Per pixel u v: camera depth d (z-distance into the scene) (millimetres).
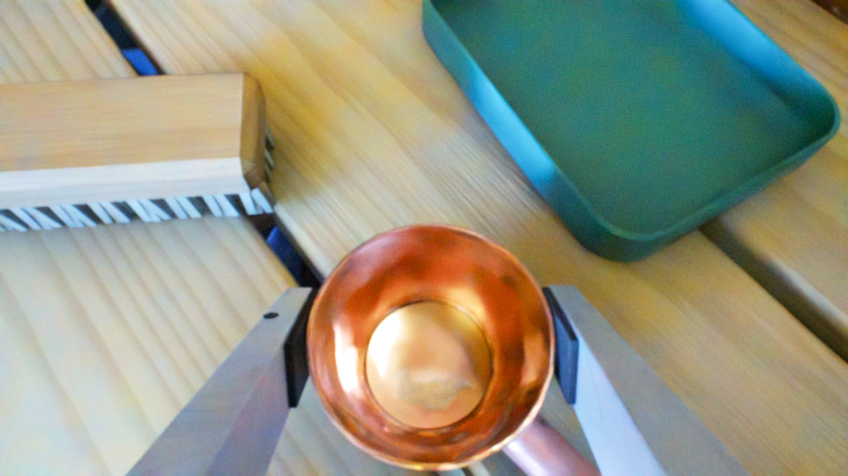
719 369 170
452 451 144
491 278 161
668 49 217
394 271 165
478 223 189
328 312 150
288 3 228
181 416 97
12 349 168
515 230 188
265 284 178
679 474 82
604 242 170
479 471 158
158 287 177
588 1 226
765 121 203
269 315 137
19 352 168
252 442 104
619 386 105
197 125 163
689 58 215
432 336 171
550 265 183
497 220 189
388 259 160
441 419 161
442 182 195
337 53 218
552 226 189
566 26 221
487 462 158
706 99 207
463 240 155
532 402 137
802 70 190
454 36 193
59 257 181
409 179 195
